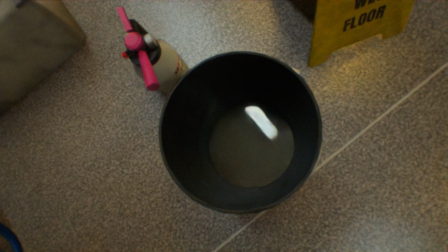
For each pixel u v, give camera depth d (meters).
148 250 0.861
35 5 0.812
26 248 0.940
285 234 0.795
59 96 1.017
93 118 0.975
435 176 0.749
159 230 0.865
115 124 0.955
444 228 0.725
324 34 0.736
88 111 0.983
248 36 0.917
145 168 0.907
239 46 0.917
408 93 0.796
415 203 0.747
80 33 1.001
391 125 0.790
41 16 0.844
